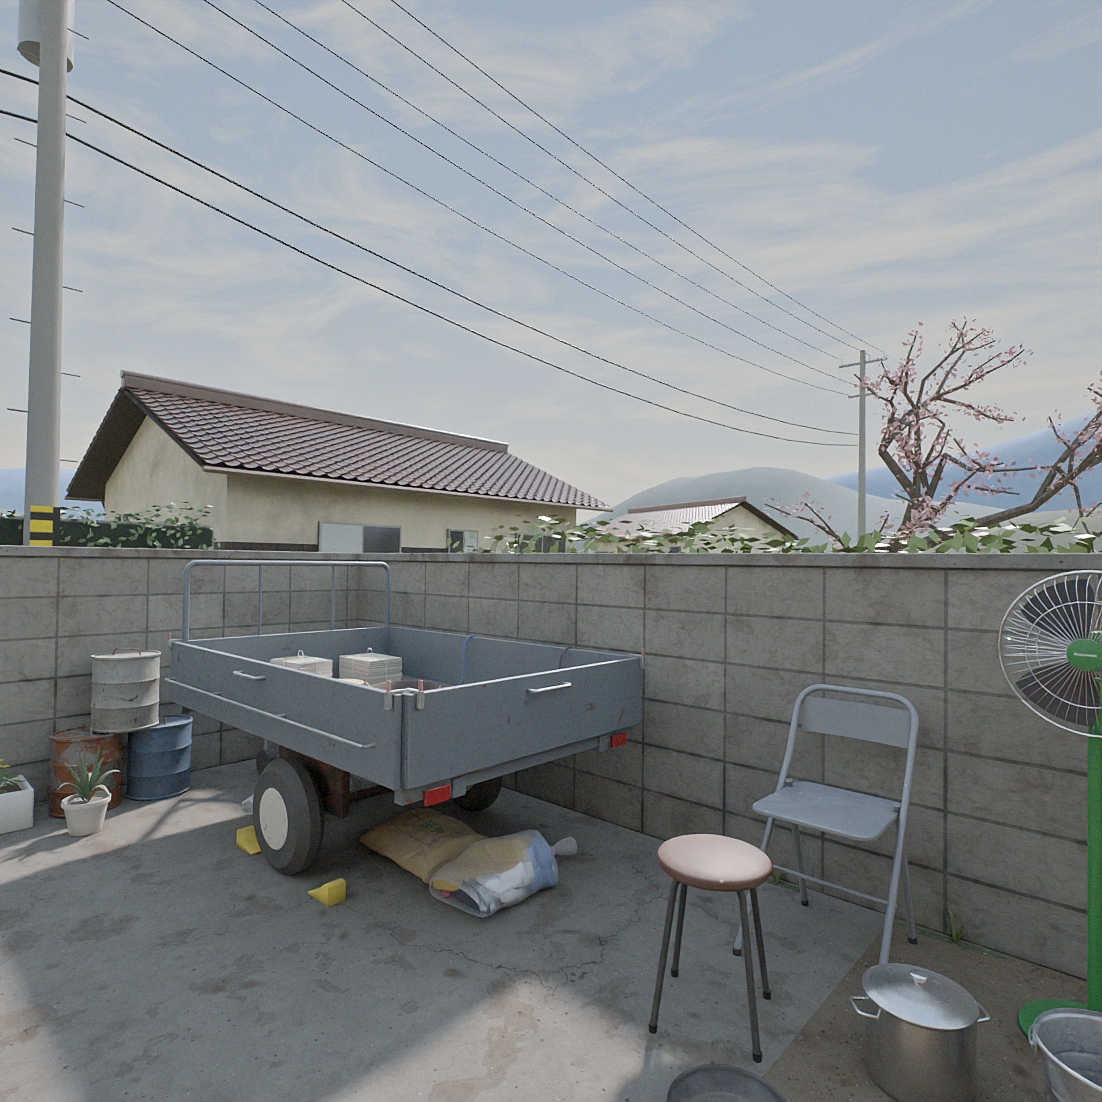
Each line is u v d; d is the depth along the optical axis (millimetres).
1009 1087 1585
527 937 2192
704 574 2866
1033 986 1969
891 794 2360
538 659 3153
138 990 1898
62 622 3404
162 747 3403
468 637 3461
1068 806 2032
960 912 2214
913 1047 1516
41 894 2430
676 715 2942
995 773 2158
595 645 3249
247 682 2580
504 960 2064
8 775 3126
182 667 3016
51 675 3370
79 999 1856
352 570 4604
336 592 4516
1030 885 2091
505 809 3324
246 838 2832
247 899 2413
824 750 2517
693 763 2882
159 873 2603
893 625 2368
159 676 3461
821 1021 1806
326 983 1941
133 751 3387
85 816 2930
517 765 2317
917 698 2312
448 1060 1647
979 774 2187
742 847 1870
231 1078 1581
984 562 2177
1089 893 1735
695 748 2877
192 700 2933
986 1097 1554
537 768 3484
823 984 1966
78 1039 1703
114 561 3571
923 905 2286
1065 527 2625
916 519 4495
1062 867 2039
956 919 2221
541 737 2351
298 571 4321
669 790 2958
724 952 2122
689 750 2896
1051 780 2061
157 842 2887
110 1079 1574
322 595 4442
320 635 3637
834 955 2113
